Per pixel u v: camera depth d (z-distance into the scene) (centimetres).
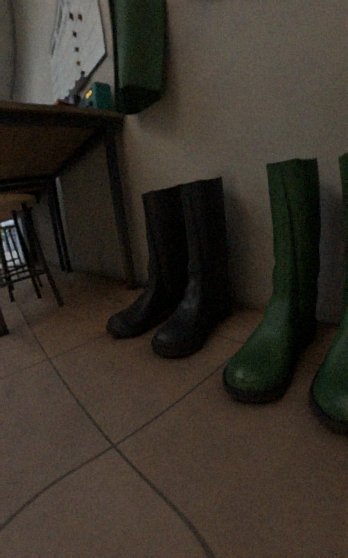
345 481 17.4
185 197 52.8
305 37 35.4
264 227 56.9
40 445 25.9
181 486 20.2
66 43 102.8
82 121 75.0
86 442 27.1
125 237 94.6
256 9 39.6
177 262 65.4
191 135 64.6
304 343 41.3
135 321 58.6
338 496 16.5
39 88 156.2
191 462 23.4
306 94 39.0
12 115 57.8
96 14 77.4
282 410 29.0
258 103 47.4
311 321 43.0
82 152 107.4
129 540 15.6
